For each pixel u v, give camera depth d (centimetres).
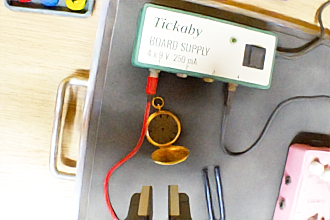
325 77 38.2
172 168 35.6
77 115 36.2
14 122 34.9
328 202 36.0
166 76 34.2
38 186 36.3
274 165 38.1
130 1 32.5
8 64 34.0
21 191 35.9
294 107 37.7
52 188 36.6
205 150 36.1
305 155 34.5
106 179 33.9
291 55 34.8
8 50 33.8
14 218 36.1
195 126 35.5
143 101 34.1
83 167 34.1
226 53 31.4
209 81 32.6
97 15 35.3
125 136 34.1
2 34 33.5
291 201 35.4
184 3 34.0
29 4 33.3
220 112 35.9
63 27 34.7
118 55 33.0
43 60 34.8
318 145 37.0
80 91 36.0
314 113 38.4
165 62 30.3
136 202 19.2
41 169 36.1
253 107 36.6
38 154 35.8
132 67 33.4
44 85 35.1
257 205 38.3
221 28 31.0
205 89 35.2
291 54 36.8
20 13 33.6
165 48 30.1
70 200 37.2
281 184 38.7
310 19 40.5
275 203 38.9
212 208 36.4
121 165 34.4
